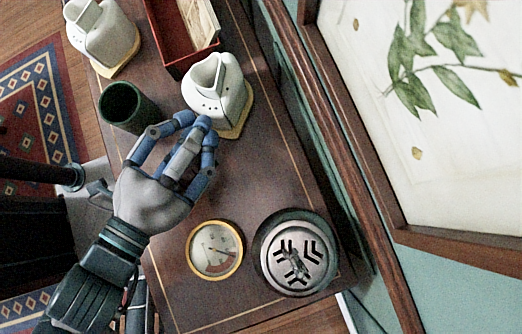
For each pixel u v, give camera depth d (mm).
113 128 520
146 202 337
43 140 1396
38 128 1408
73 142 1381
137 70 531
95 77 536
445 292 220
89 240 810
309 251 360
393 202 232
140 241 348
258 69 513
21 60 1472
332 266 371
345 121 246
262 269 377
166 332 468
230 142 500
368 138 240
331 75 249
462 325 206
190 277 477
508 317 145
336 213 571
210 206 489
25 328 1284
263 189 486
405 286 304
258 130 499
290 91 550
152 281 480
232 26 527
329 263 361
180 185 490
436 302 244
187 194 404
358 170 323
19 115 1428
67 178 782
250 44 520
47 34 1482
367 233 333
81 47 451
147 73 528
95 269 326
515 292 134
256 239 412
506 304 144
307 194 479
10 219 621
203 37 479
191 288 474
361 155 240
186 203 373
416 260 259
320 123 352
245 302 465
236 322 462
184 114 414
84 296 302
